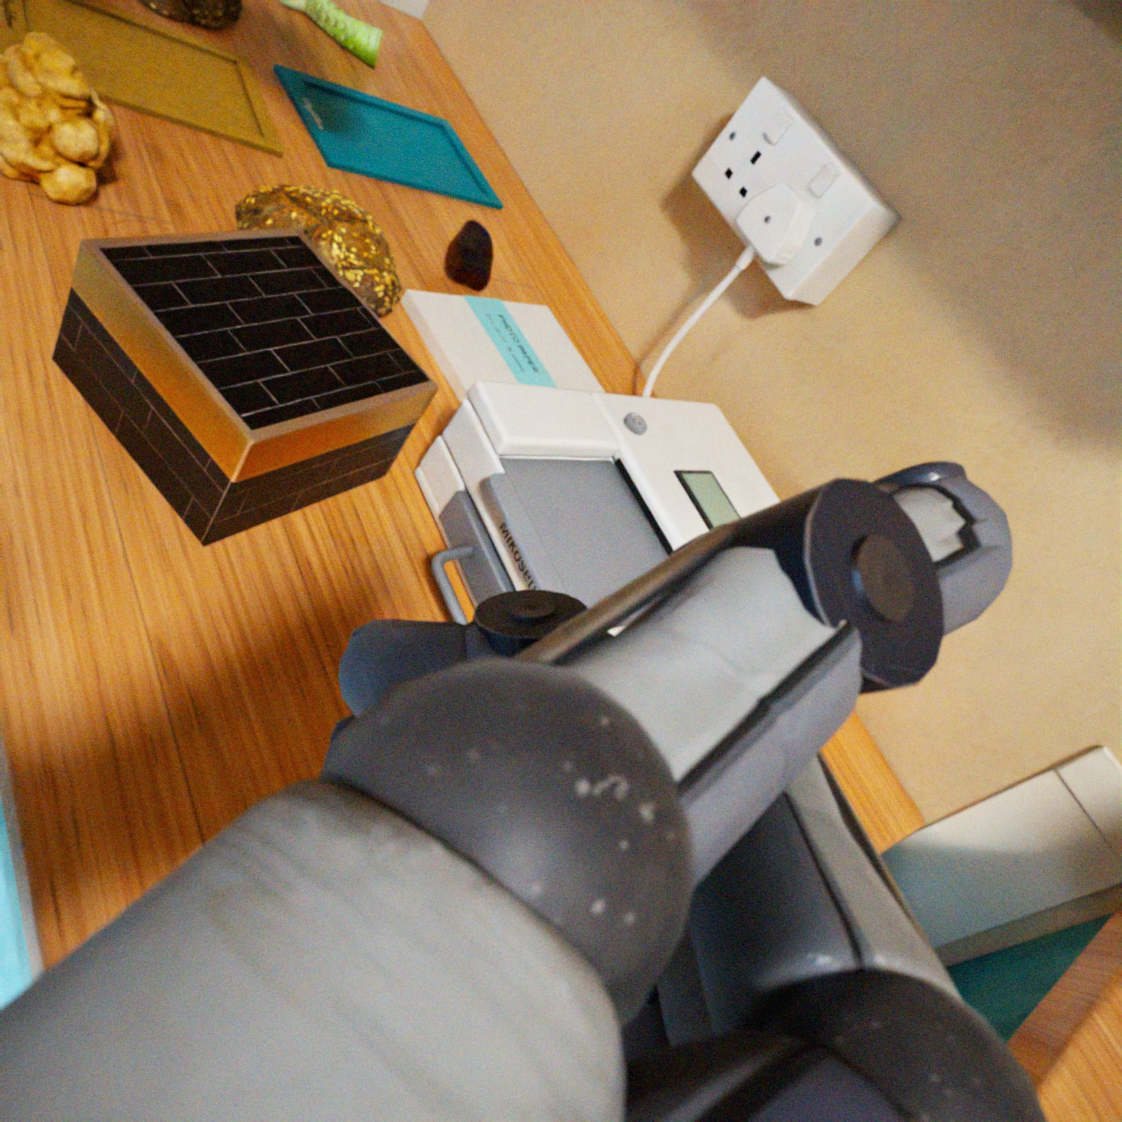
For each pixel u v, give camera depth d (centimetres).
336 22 81.9
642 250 77.5
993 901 57.1
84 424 41.4
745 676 5.5
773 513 6.6
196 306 39.3
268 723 37.4
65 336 41.0
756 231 60.7
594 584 43.7
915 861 61.0
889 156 60.2
